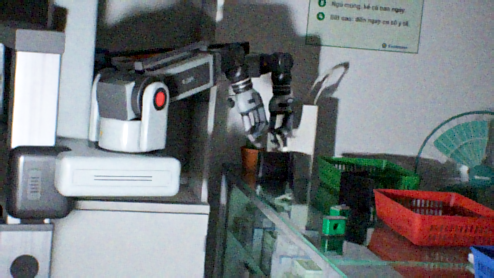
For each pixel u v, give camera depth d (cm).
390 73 334.4
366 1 328.2
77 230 281.1
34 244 214.0
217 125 323.5
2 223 211.5
